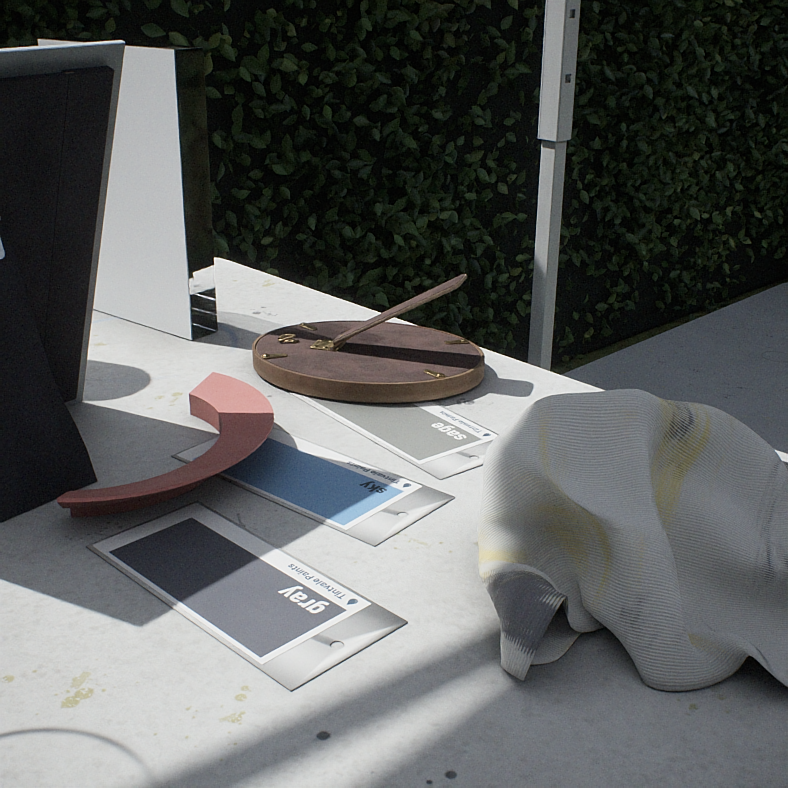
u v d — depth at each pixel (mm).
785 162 3158
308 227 2047
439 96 2146
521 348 2639
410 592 469
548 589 419
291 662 420
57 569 482
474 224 2365
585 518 454
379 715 392
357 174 2095
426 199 2202
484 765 368
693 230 3055
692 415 472
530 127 2419
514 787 359
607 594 433
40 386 537
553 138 1385
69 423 550
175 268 753
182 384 691
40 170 528
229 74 1811
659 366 2642
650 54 2577
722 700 402
